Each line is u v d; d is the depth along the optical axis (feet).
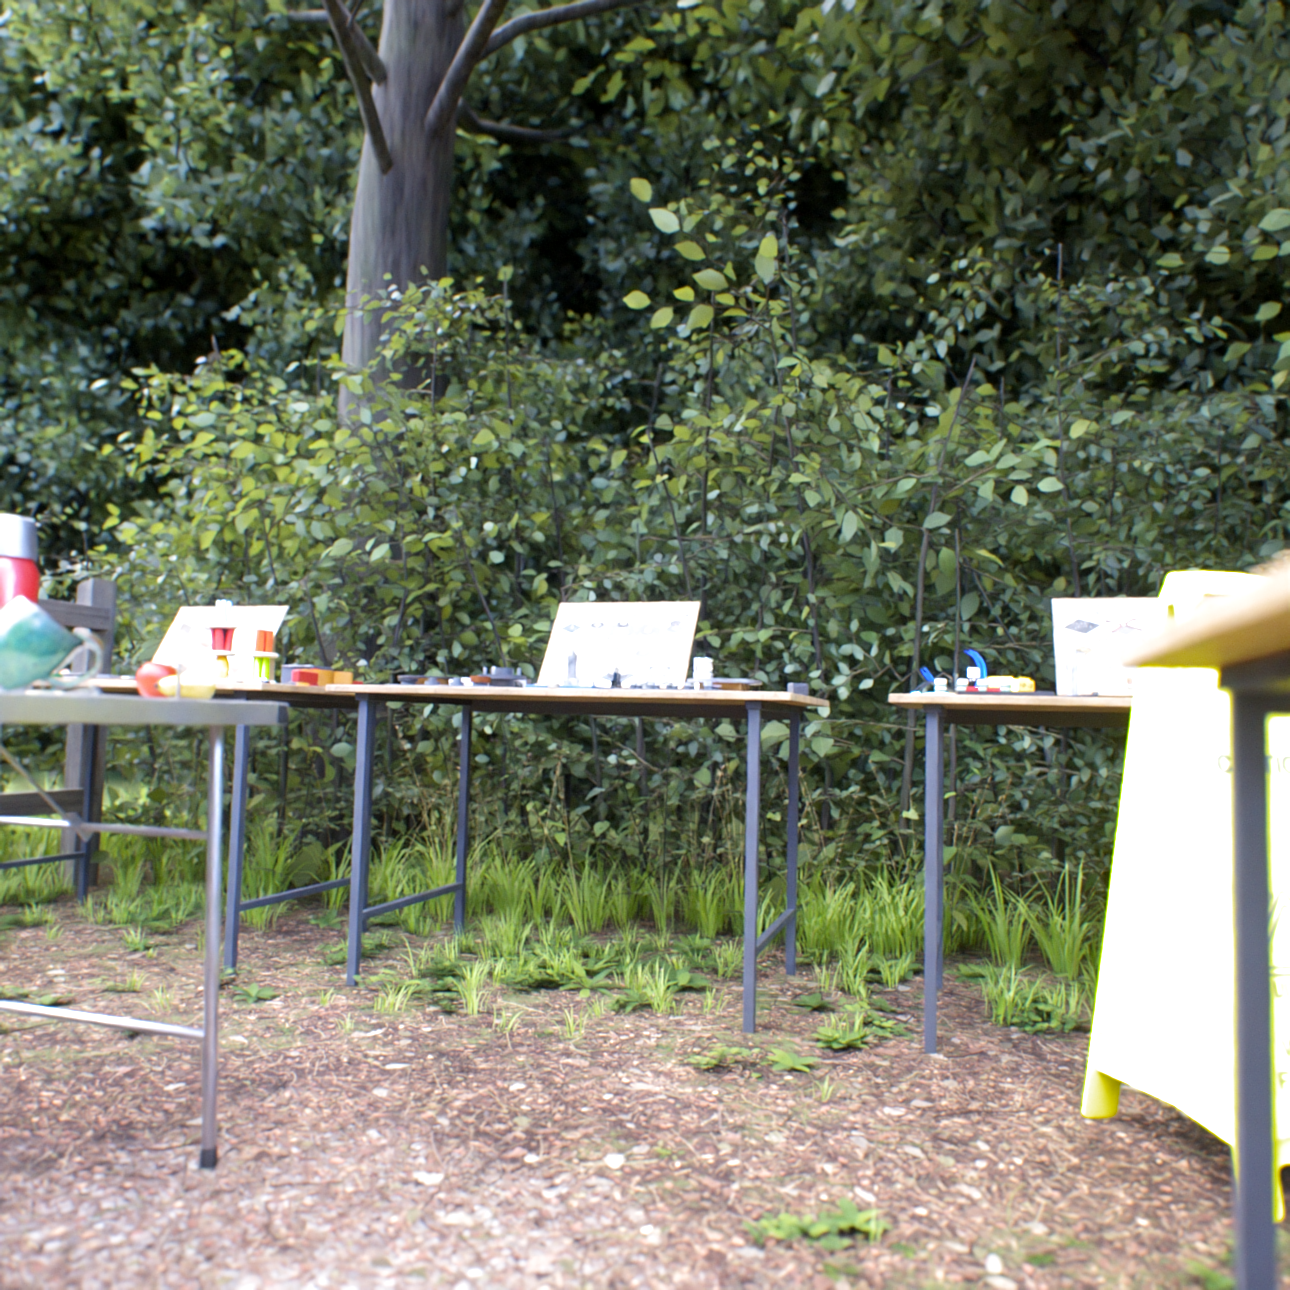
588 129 27.881
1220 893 5.165
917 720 12.033
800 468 16.072
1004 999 7.885
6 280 27.689
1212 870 5.198
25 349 30.101
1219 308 19.260
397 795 12.482
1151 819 5.719
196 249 28.281
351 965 8.635
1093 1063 6.028
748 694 7.703
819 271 21.536
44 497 27.797
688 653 9.750
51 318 28.460
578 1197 4.902
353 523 14.756
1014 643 11.052
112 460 27.090
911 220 20.171
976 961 10.151
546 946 8.964
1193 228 15.446
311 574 13.151
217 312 33.331
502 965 9.287
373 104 15.959
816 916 10.148
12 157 25.629
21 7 21.306
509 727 12.360
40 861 11.332
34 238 26.186
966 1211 4.856
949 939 10.339
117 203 28.170
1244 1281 2.601
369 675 12.567
